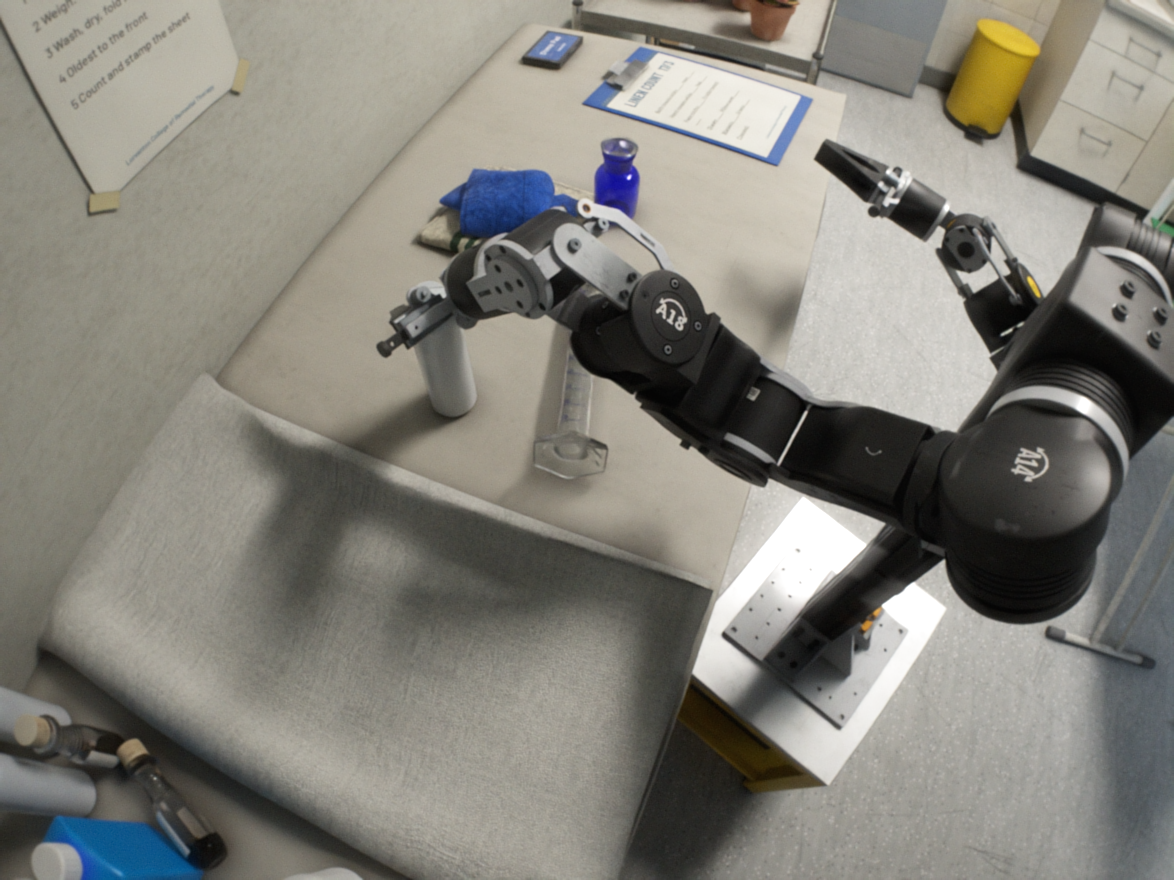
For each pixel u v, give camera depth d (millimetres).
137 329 599
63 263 485
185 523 626
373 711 543
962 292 686
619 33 1696
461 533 606
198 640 568
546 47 1075
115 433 611
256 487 647
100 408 581
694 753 1357
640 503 665
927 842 1235
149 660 532
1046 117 2140
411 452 692
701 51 1651
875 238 2138
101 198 497
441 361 624
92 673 520
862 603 826
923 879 1194
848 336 1920
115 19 428
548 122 978
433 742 532
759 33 1146
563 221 420
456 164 926
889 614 1033
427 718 542
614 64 1037
